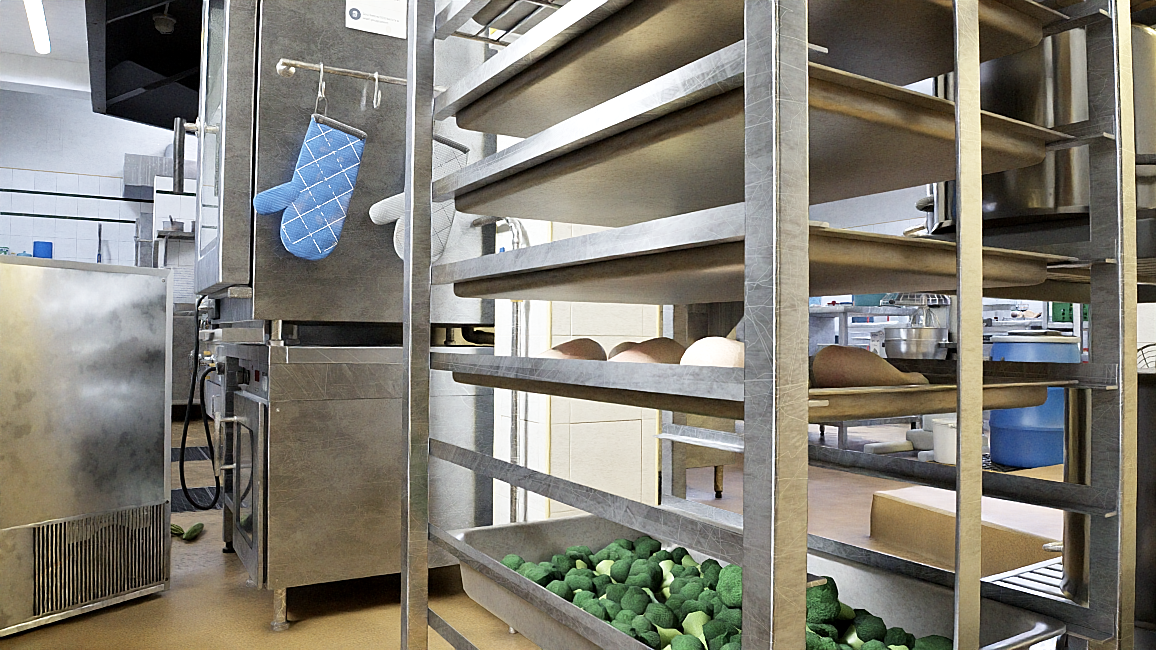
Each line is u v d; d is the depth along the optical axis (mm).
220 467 2091
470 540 895
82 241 8184
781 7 403
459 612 1963
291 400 1832
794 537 402
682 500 1029
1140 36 763
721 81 475
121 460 1932
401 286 1951
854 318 10876
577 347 845
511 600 754
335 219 1806
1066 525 1242
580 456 1826
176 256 6720
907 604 712
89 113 8231
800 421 405
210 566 2315
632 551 930
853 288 677
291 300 1817
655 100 530
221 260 1745
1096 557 594
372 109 1919
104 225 8291
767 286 403
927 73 686
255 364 1968
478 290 825
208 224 2160
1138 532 1096
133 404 1962
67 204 8116
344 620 1893
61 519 1794
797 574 403
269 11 1797
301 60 1833
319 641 1756
